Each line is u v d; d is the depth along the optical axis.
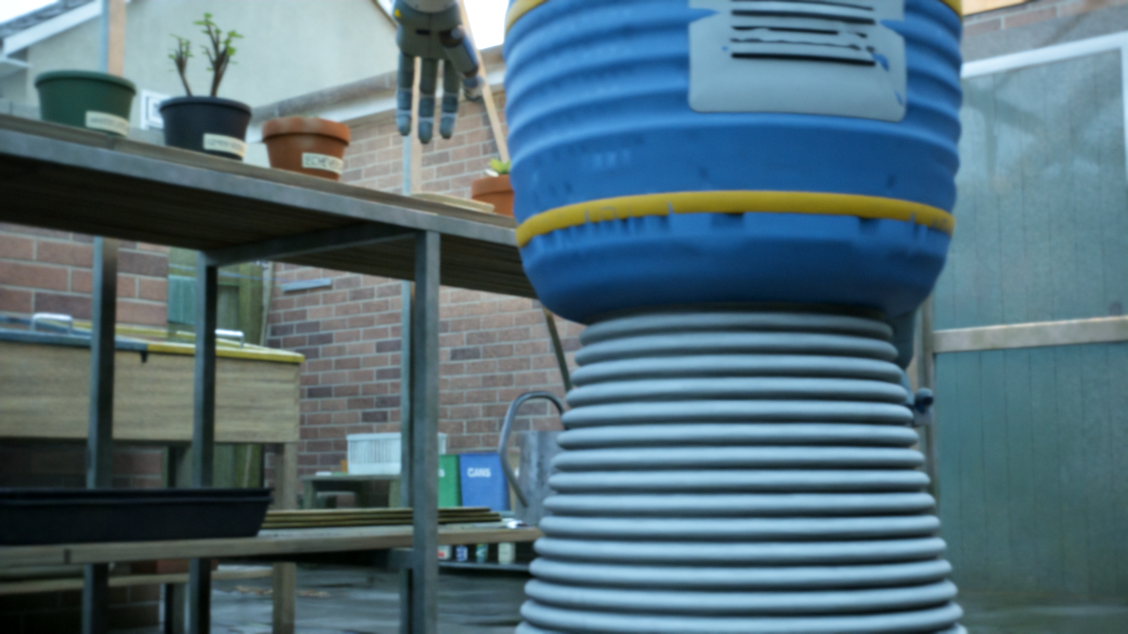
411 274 2.499
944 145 1.429
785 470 1.348
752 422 1.364
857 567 1.333
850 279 1.377
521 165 1.478
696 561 1.318
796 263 1.355
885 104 1.369
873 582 1.329
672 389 1.374
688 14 1.343
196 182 1.644
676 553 1.322
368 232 1.997
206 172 1.656
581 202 1.390
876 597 1.324
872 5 1.371
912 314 1.838
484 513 2.486
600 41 1.377
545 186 1.427
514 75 1.497
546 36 1.424
